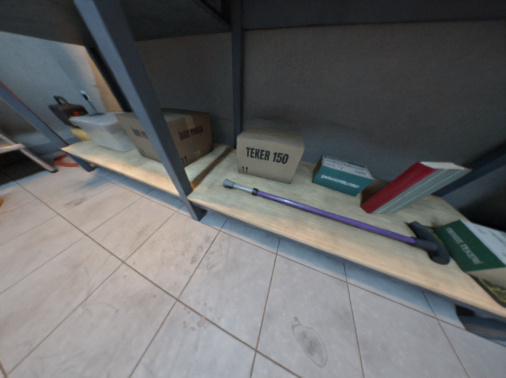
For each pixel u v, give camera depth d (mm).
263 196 442
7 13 341
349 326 344
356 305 380
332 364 292
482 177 470
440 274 285
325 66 442
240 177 553
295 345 314
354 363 294
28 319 317
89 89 1016
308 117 575
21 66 823
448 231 345
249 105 638
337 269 460
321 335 329
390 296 400
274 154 453
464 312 372
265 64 502
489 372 285
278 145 424
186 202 480
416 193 347
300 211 421
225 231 562
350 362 295
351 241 344
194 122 545
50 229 517
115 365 274
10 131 859
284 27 389
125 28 174
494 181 463
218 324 338
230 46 503
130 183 782
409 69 374
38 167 875
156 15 341
